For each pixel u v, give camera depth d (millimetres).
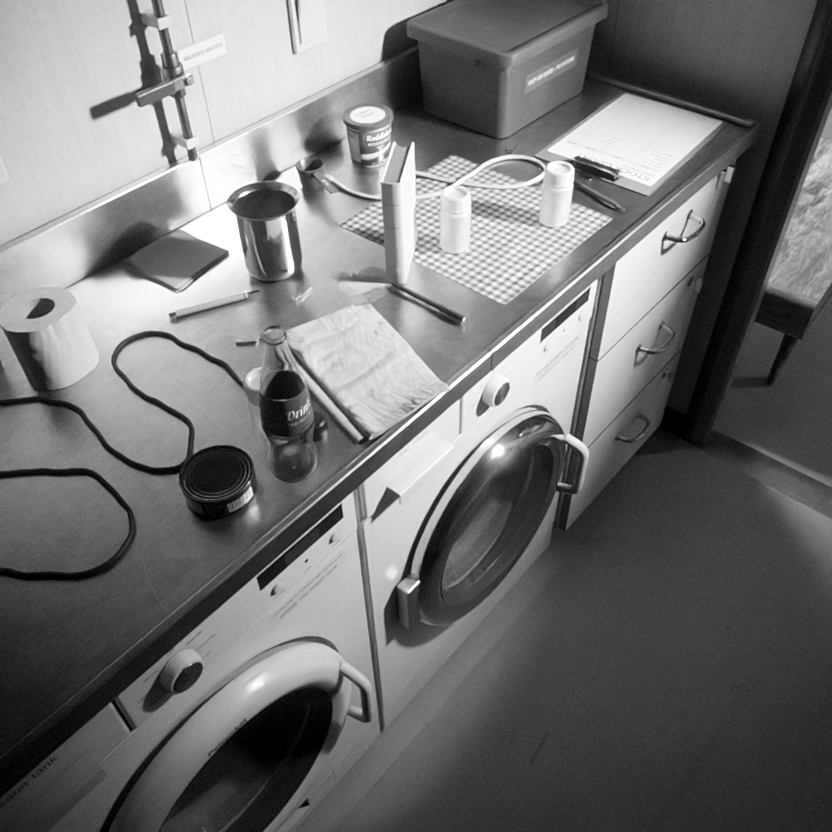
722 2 1538
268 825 1299
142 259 1256
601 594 1892
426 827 1546
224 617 979
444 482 1306
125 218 1256
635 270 1456
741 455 2178
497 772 1614
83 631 825
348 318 1154
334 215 1359
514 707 1707
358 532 1180
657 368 1874
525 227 1321
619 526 2027
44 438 1014
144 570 874
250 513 925
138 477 966
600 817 1552
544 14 1526
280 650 1158
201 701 1054
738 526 2020
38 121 1106
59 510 934
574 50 1558
